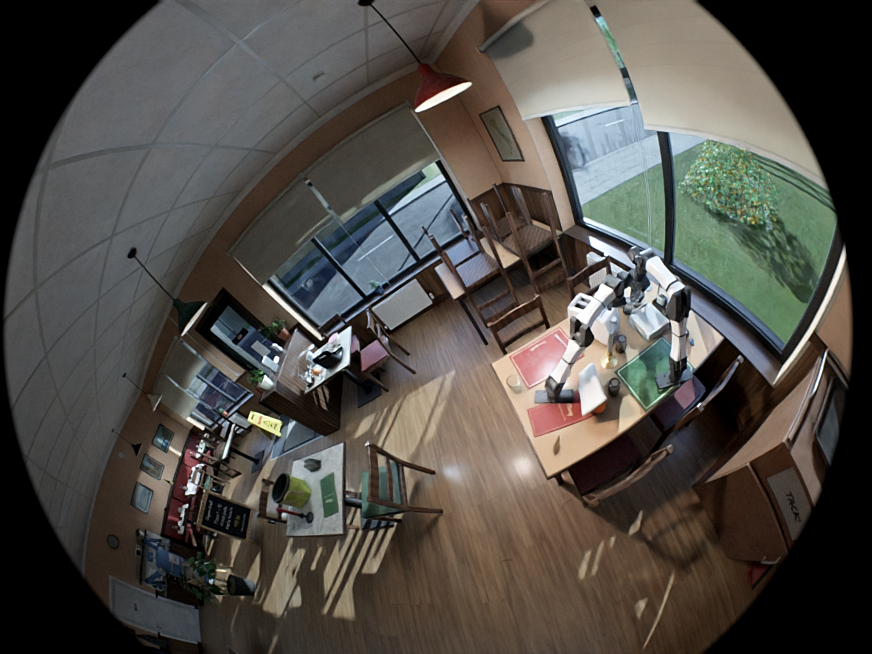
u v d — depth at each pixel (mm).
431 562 1310
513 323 2495
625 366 930
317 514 1269
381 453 1437
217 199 1574
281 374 2451
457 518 1493
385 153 2154
